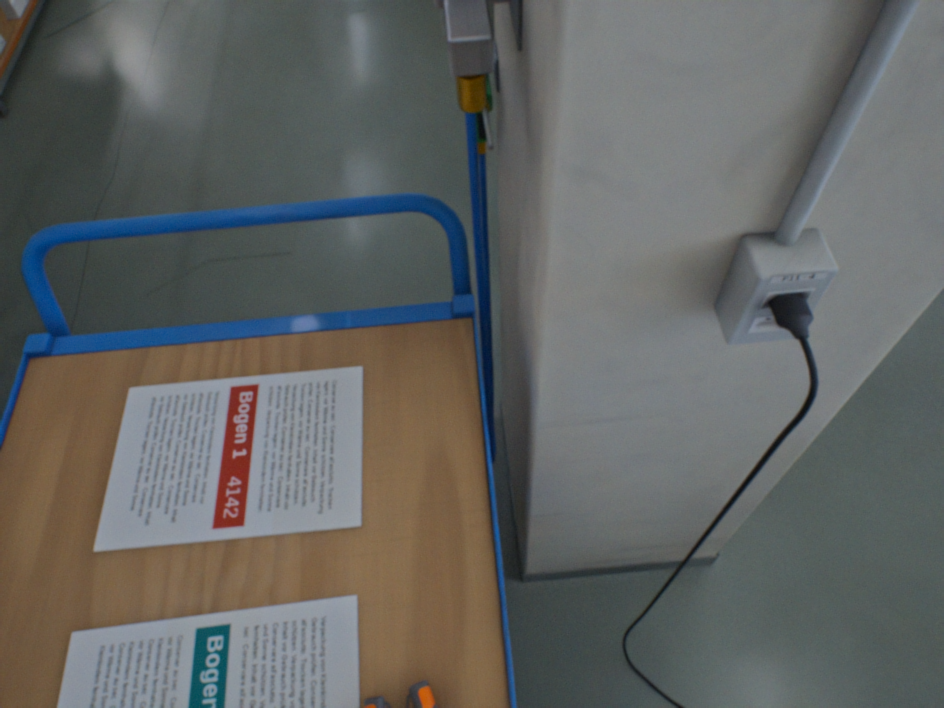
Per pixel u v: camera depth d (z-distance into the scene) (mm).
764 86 500
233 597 725
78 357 902
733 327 674
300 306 2072
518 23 602
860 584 1567
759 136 539
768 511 1669
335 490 782
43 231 876
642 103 504
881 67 470
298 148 2461
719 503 1262
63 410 859
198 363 889
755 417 967
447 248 2173
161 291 2127
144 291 2130
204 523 768
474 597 715
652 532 1376
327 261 2165
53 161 2480
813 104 517
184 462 809
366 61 2725
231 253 2201
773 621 1533
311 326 913
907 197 612
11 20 2814
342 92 2625
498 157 1066
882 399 1820
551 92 494
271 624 706
